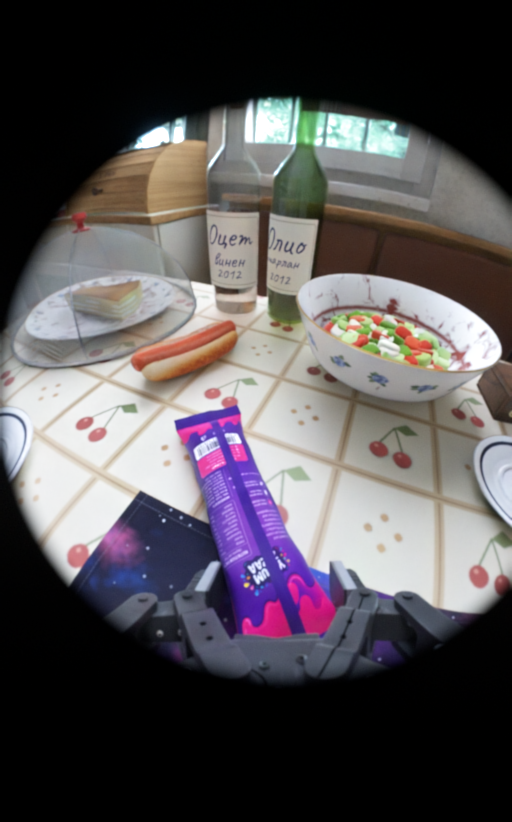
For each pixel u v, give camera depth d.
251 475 0.176
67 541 0.151
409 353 0.272
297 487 0.205
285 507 0.192
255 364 0.321
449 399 0.306
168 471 0.203
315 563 0.164
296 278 0.356
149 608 0.090
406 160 0.602
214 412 0.239
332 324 0.335
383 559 0.168
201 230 0.777
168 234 0.657
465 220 0.625
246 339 0.363
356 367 0.226
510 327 0.681
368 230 0.671
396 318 0.354
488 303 0.668
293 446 0.234
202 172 0.705
